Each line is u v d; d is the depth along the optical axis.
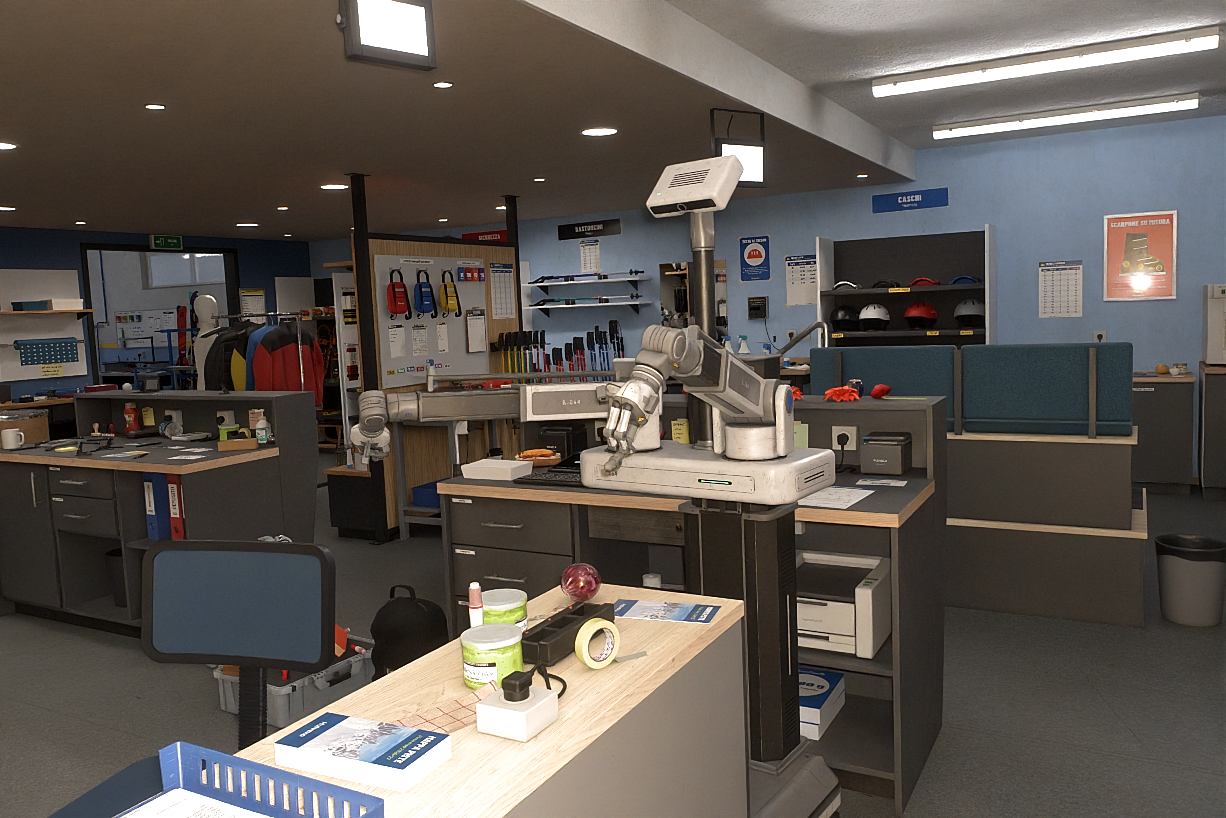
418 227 9.647
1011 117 6.189
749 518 2.362
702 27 3.845
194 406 5.037
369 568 5.507
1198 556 3.957
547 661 1.528
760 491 2.074
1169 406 6.419
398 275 6.177
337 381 10.232
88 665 4.115
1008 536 4.236
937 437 3.066
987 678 3.564
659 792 1.520
